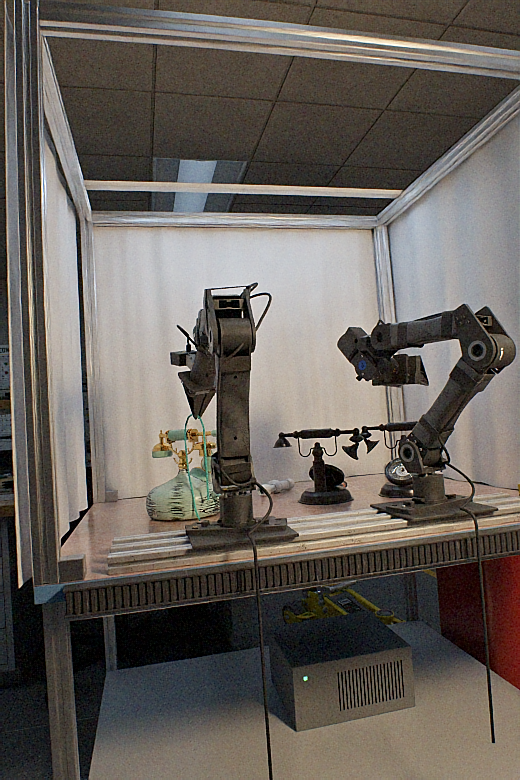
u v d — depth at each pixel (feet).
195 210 12.648
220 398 3.071
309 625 5.017
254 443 6.165
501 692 4.484
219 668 5.352
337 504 4.478
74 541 3.686
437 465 3.547
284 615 8.035
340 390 6.475
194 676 5.213
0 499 7.110
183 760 3.880
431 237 5.698
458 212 5.215
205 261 6.261
